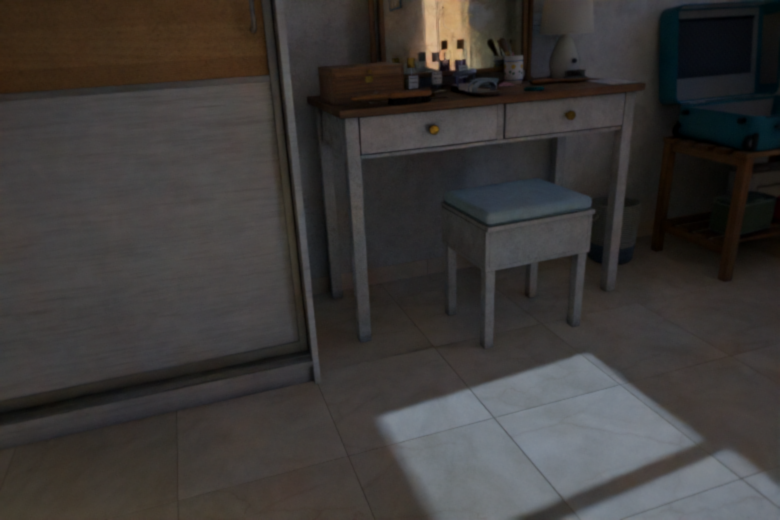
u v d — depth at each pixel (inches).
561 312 82.46
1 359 58.60
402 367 71.13
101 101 53.81
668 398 62.98
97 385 62.47
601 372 68.15
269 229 62.92
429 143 70.71
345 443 58.61
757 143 82.41
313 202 86.73
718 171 109.89
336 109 66.48
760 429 57.67
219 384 64.68
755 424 58.39
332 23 79.18
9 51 50.32
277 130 59.52
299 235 61.97
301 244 62.27
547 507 49.74
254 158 59.92
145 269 60.16
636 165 103.35
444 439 58.48
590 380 66.76
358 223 71.25
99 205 56.72
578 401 63.22
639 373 67.61
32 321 58.33
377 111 66.54
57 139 53.70
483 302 72.21
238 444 59.23
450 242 77.64
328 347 76.42
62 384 61.39
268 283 64.95
